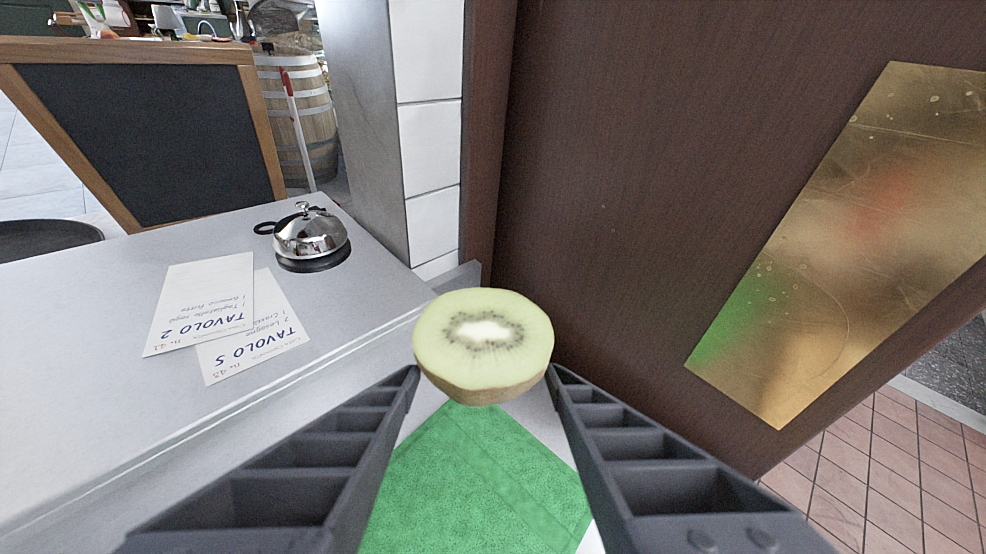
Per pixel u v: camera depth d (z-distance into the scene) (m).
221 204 0.612
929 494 1.254
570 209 0.396
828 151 0.221
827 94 0.213
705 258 0.303
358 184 0.455
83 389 0.266
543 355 0.135
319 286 0.383
